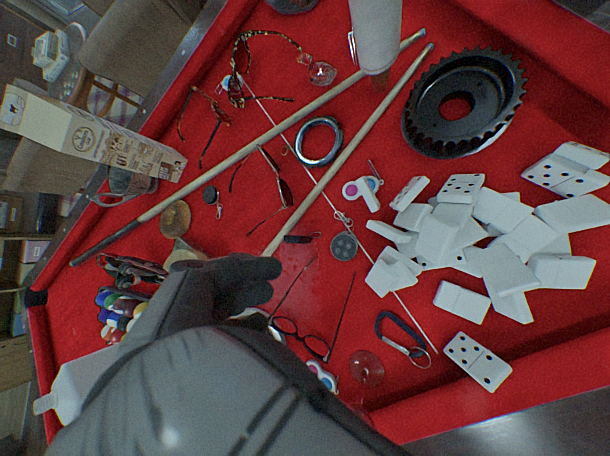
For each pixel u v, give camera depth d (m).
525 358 0.231
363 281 0.339
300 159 0.385
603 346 0.206
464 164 0.290
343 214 0.347
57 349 0.793
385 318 0.323
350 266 0.349
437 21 0.313
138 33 1.117
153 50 1.221
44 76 1.508
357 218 0.348
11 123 0.325
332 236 0.365
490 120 0.266
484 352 0.247
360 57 0.270
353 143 0.344
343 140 0.365
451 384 0.257
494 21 0.256
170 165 0.509
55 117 0.340
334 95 0.369
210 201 0.477
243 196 0.453
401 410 0.275
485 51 0.255
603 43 0.216
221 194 0.481
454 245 0.247
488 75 0.269
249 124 0.456
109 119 2.242
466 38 0.297
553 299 0.248
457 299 0.275
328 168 0.374
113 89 1.544
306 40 0.405
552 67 0.235
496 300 0.256
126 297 0.571
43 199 2.574
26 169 1.602
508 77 0.250
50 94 1.574
